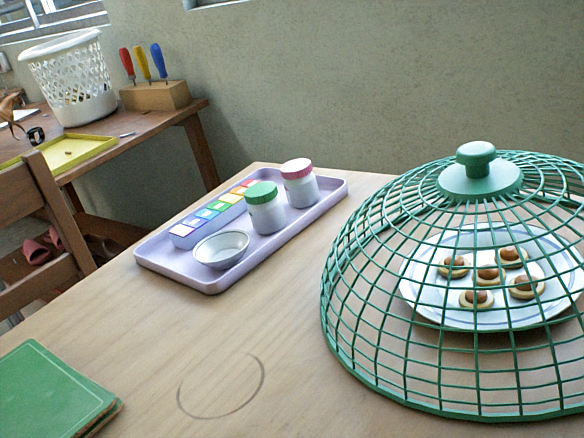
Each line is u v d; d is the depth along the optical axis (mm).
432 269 651
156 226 2392
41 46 1852
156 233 945
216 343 648
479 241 675
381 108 1352
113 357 672
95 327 739
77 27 2095
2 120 1817
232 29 1528
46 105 2317
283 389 558
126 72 1951
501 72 1120
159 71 1676
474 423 467
